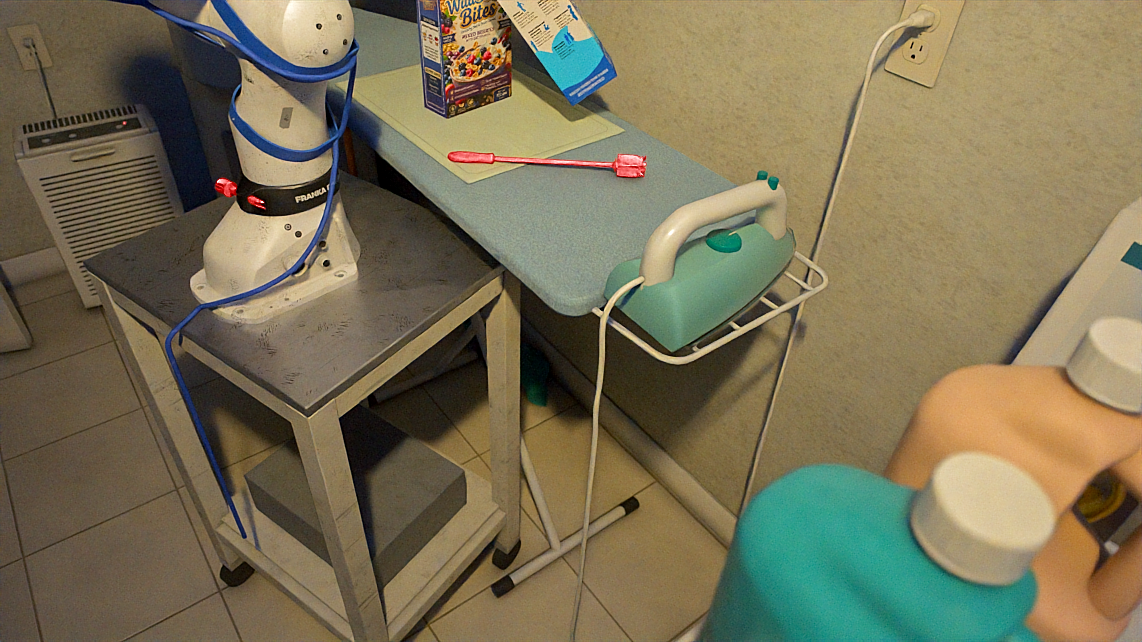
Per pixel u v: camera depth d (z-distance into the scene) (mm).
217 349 867
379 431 1401
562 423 1866
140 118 1966
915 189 970
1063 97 791
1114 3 724
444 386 1946
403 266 1011
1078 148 797
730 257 824
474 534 1367
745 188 809
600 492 1707
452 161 1074
